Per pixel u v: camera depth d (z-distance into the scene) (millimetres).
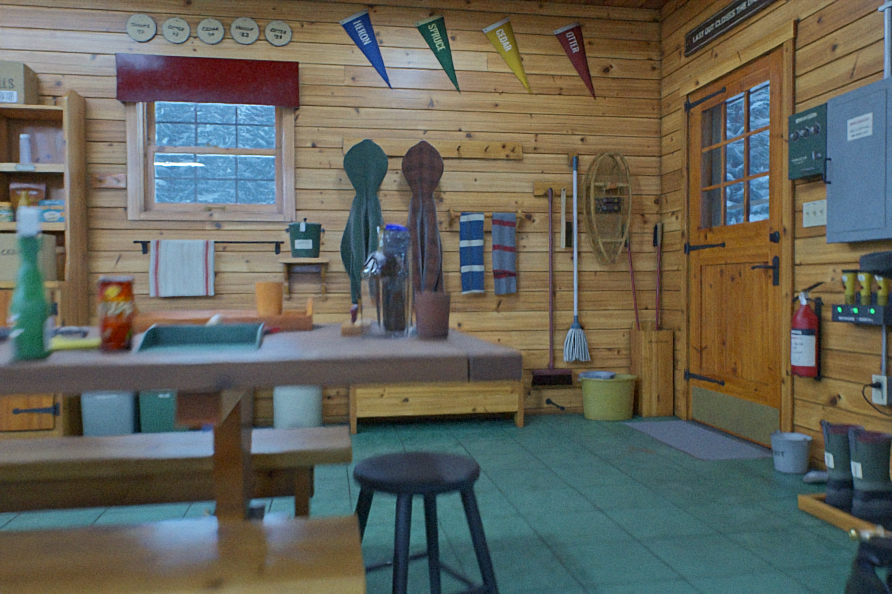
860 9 2945
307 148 4320
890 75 2726
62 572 1010
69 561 1053
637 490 2906
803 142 3193
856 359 2987
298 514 1776
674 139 4525
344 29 4342
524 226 4563
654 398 4522
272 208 4388
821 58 3179
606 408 4389
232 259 4258
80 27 4086
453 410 4134
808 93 3267
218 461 1378
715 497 2804
